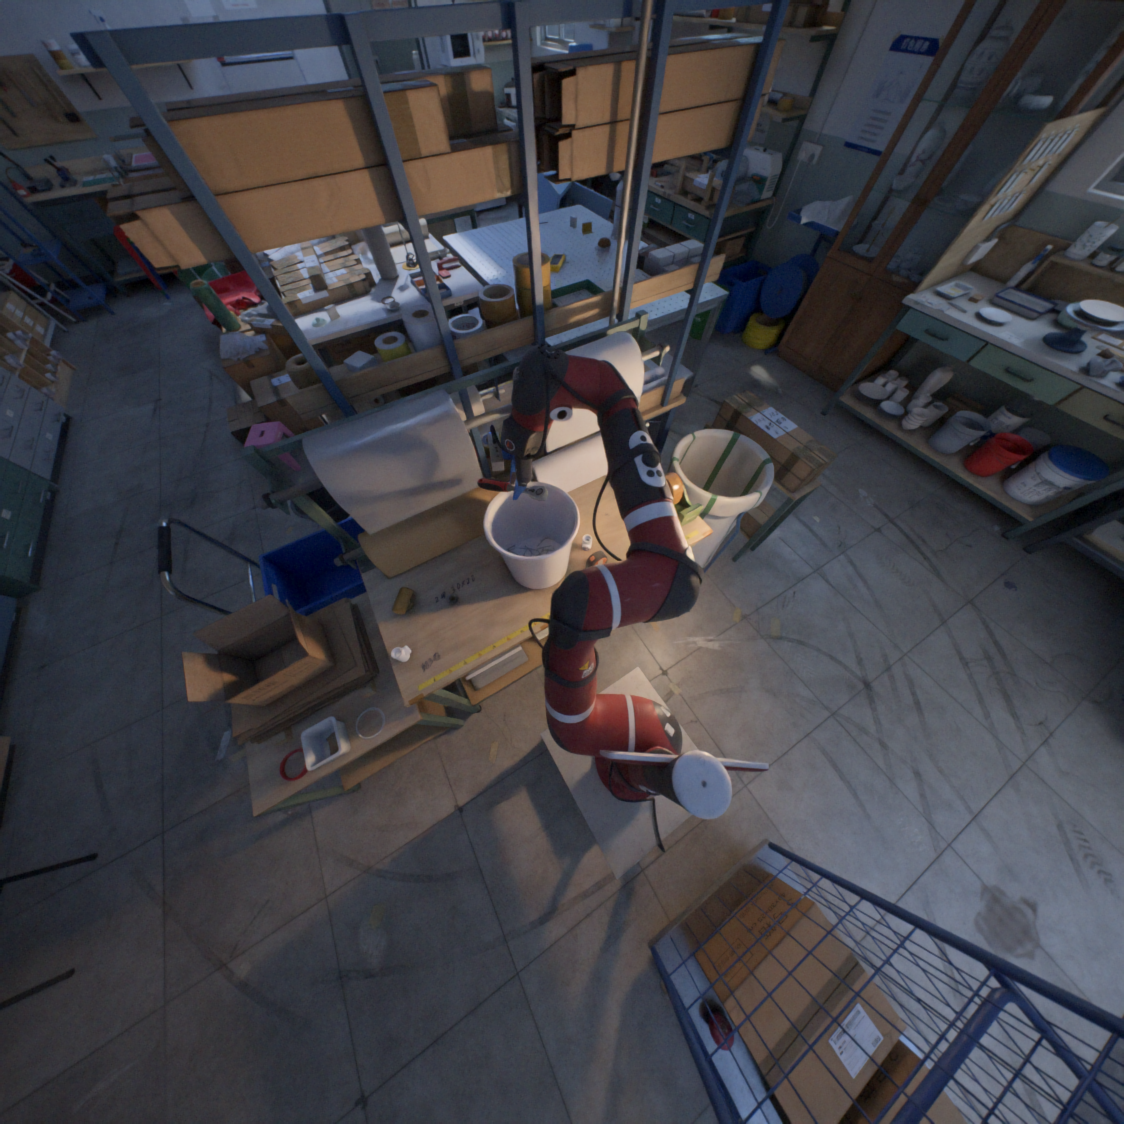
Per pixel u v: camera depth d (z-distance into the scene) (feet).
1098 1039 3.768
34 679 5.882
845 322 8.214
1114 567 5.901
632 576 1.561
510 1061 3.767
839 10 6.924
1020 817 4.725
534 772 5.086
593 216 9.095
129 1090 3.718
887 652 5.846
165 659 6.011
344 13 1.554
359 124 1.864
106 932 4.328
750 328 10.037
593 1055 3.778
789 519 7.223
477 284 7.314
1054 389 5.552
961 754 5.100
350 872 4.570
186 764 5.217
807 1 6.822
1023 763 5.034
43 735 5.451
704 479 5.980
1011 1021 3.841
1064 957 4.074
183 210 1.789
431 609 3.572
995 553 6.740
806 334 9.057
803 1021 2.940
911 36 6.359
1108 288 5.798
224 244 1.941
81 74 10.155
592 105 2.278
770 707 5.459
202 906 4.430
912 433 7.617
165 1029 3.926
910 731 5.260
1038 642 5.882
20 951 4.258
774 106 8.018
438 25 1.734
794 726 5.321
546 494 2.516
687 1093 3.641
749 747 5.193
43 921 4.388
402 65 19.597
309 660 3.340
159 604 6.527
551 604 1.658
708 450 5.402
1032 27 4.870
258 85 11.692
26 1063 3.822
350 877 4.545
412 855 4.643
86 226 11.091
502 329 3.066
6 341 8.774
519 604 3.581
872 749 5.152
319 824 4.828
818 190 8.408
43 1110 3.663
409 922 4.323
